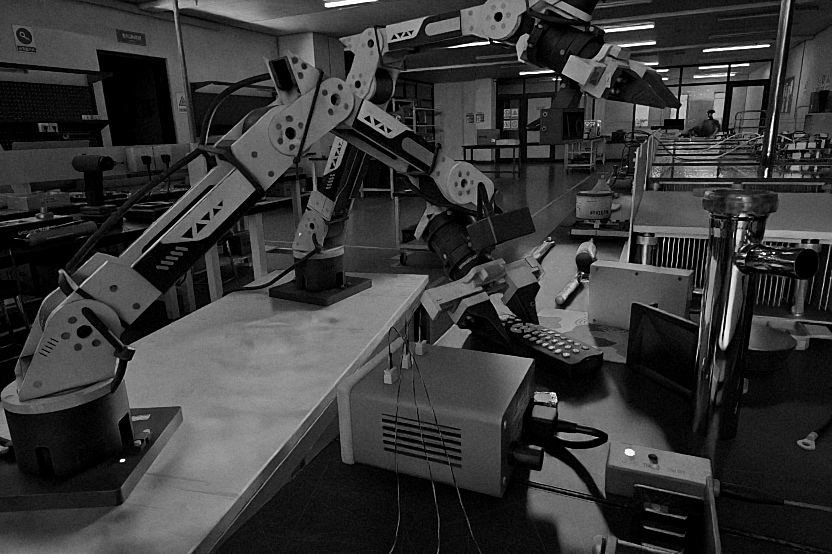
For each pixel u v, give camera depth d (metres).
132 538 0.410
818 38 10.373
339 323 0.864
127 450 0.500
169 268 0.500
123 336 3.064
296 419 0.575
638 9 7.811
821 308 0.748
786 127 12.461
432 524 0.375
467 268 0.694
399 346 0.491
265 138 0.537
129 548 0.400
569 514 0.380
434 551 0.350
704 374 0.458
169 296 3.187
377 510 0.390
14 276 3.252
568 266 1.059
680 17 8.173
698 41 11.050
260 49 8.612
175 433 0.555
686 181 1.428
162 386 0.663
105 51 6.294
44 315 0.467
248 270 4.498
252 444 0.531
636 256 1.079
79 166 1.720
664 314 0.546
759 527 0.362
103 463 0.481
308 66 0.549
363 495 0.407
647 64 14.525
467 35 0.746
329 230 0.972
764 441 0.459
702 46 11.441
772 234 0.706
